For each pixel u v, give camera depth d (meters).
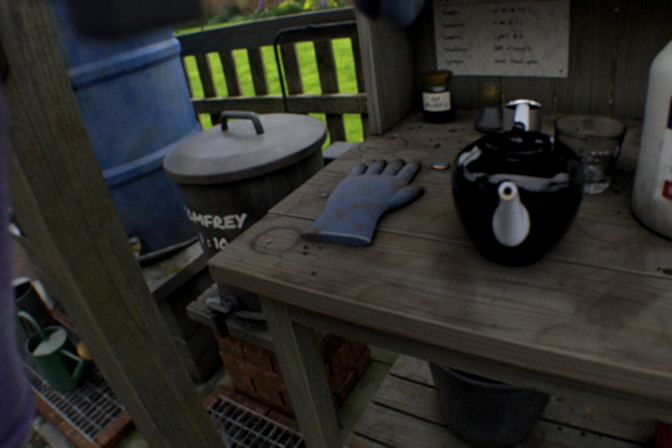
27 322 1.552
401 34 0.809
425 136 0.758
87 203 0.393
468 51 0.813
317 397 0.628
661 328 0.304
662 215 0.392
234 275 0.484
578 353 0.303
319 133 0.968
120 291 0.437
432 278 0.413
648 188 0.404
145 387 0.478
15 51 0.312
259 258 0.491
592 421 0.775
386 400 0.920
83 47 1.022
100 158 1.150
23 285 1.749
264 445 1.181
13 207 0.387
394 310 0.382
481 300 0.374
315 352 0.604
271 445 1.205
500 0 0.735
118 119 1.134
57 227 0.370
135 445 1.257
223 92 6.125
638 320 0.317
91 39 0.077
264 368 1.195
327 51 1.517
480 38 0.789
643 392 0.285
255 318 1.082
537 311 0.350
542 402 0.682
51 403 1.390
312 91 5.236
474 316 0.359
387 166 0.633
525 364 0.332
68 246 0.381
